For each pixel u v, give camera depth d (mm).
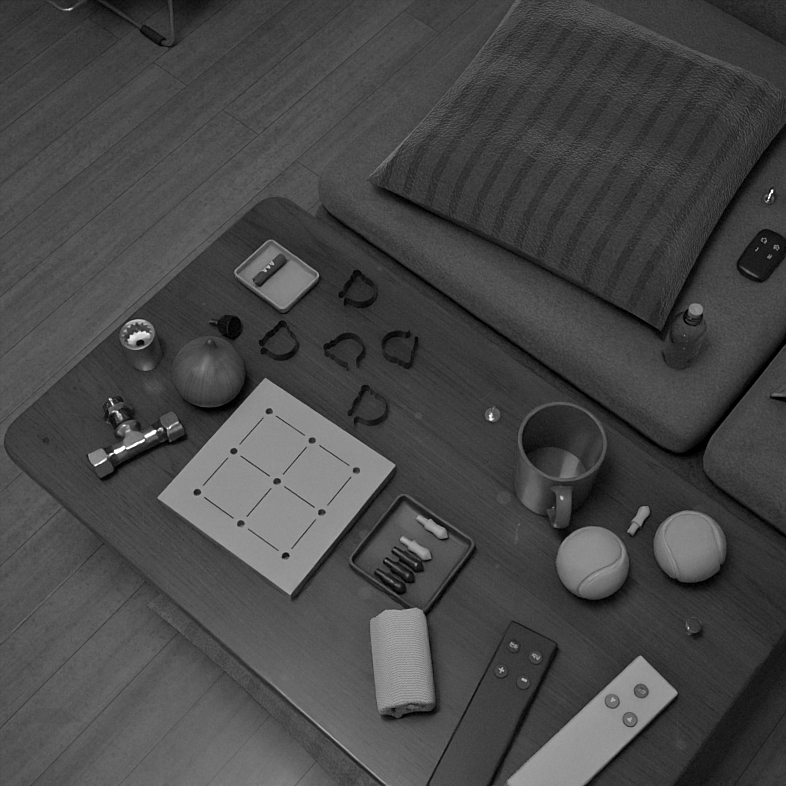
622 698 1079
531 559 1163
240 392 1251
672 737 1082
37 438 1227
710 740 1376
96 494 1197
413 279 1562
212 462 1193
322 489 1179
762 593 1146
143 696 1402
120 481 1204
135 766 1364
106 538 1175
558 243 1387
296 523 1163
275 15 1916
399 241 1503
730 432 1356
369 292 1309
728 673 1110
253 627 1132
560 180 1392
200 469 1190
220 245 1339
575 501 1155
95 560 1482
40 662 1422
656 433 1397
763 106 1473
